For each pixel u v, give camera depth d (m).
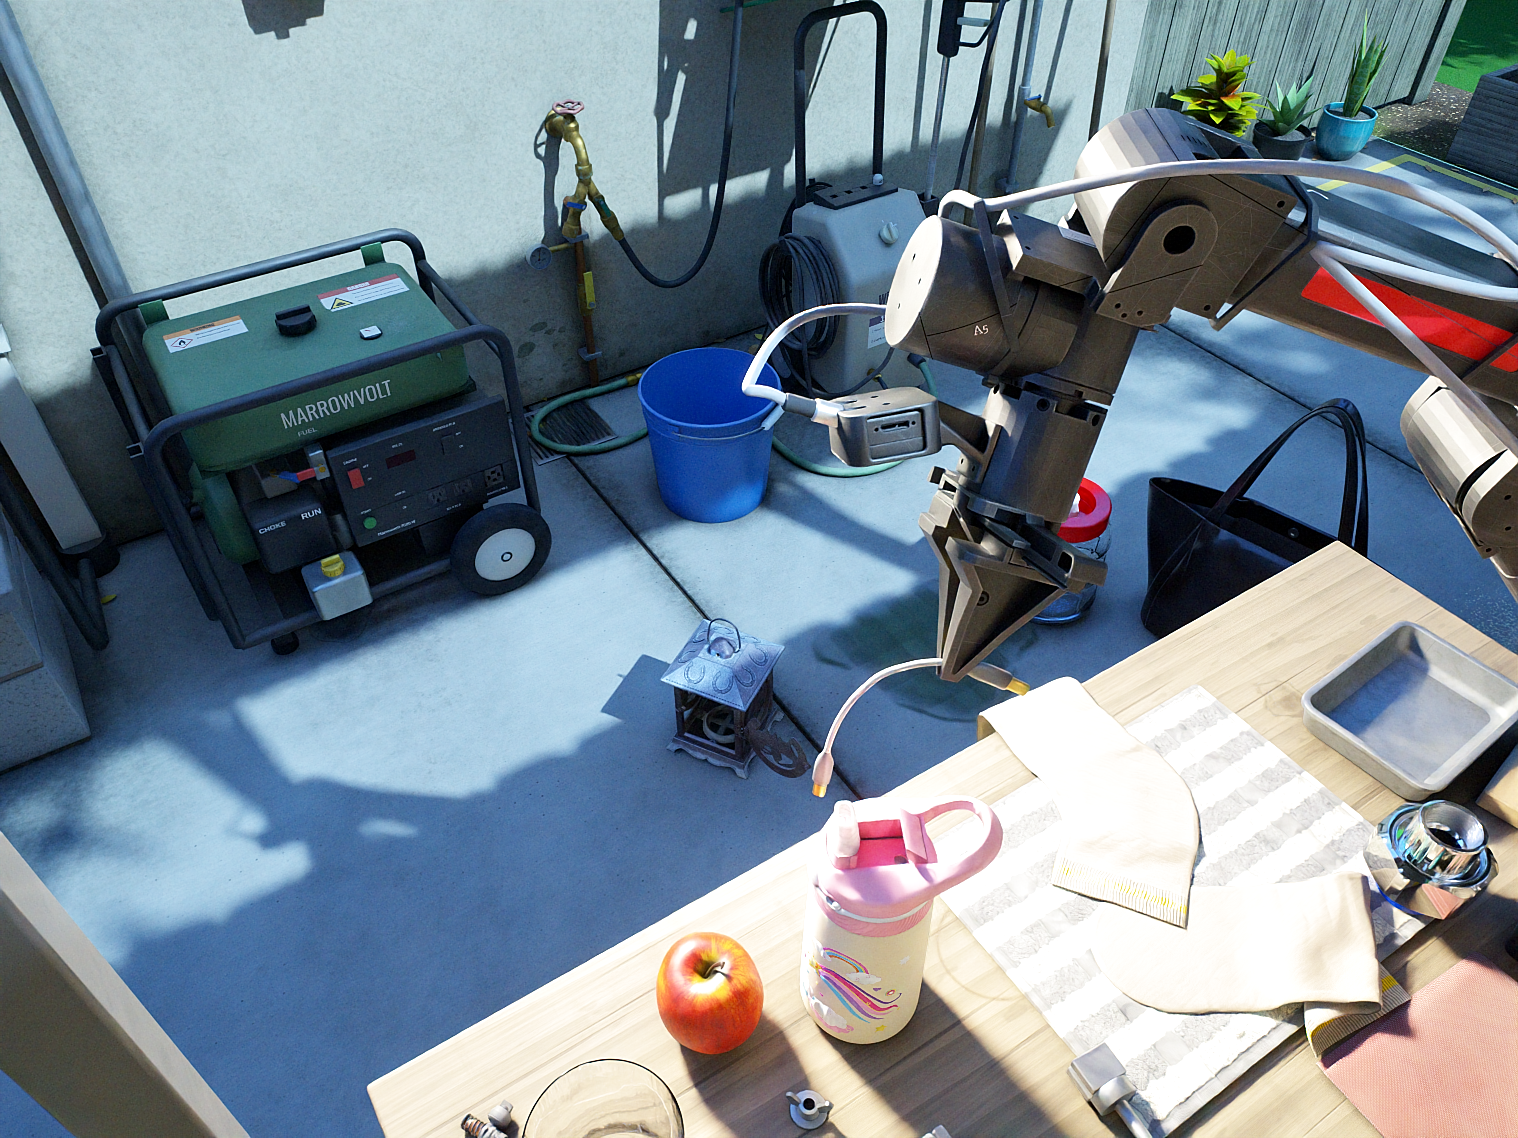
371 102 2.081
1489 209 3.399
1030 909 0.739
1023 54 2.879
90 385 2.102
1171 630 2.052
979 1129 0.642
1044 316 0.502
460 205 2.292
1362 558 0.996
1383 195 3.477
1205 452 2.515
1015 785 0.818
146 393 2.167
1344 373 2.746
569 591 2.199
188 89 1.907
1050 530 0.564
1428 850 0.696
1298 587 0.969
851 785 1.859
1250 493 2.407
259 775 1.878
